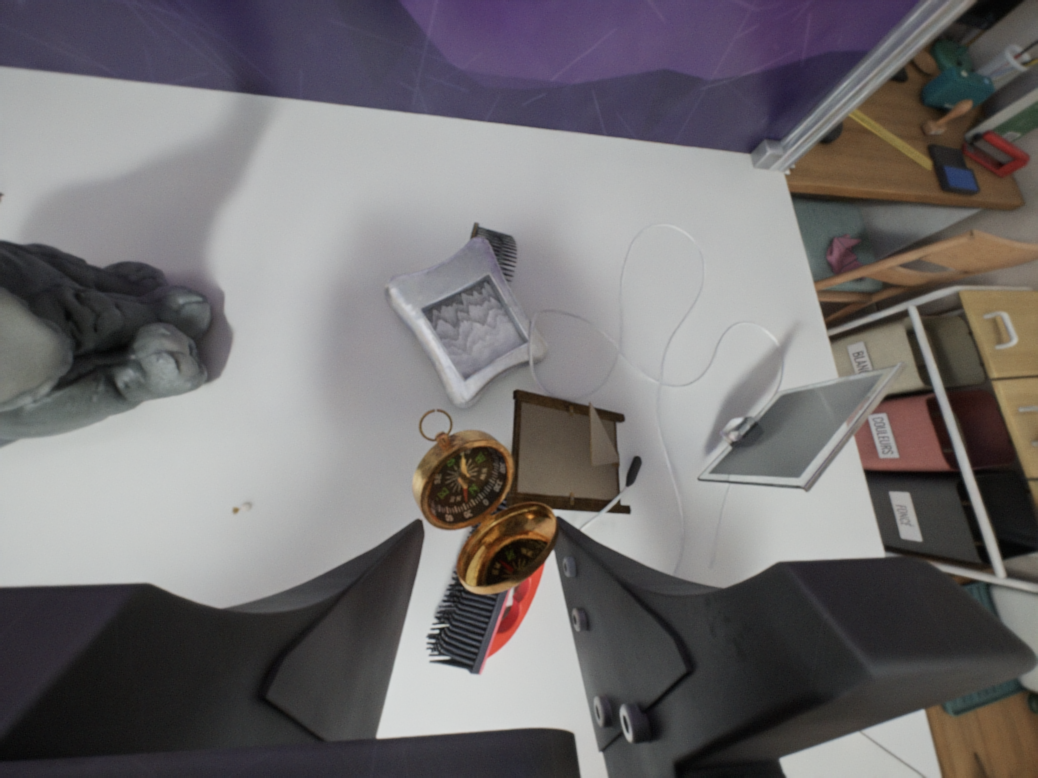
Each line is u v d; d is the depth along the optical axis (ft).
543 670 1.023
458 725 0.955
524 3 1.051
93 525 0.903
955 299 3.401
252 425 1.022
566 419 1.089
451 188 1.318
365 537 1.013
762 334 1.439
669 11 1.093
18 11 0.983
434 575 1.025
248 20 1.044
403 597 0.362
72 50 1.083
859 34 1.187
